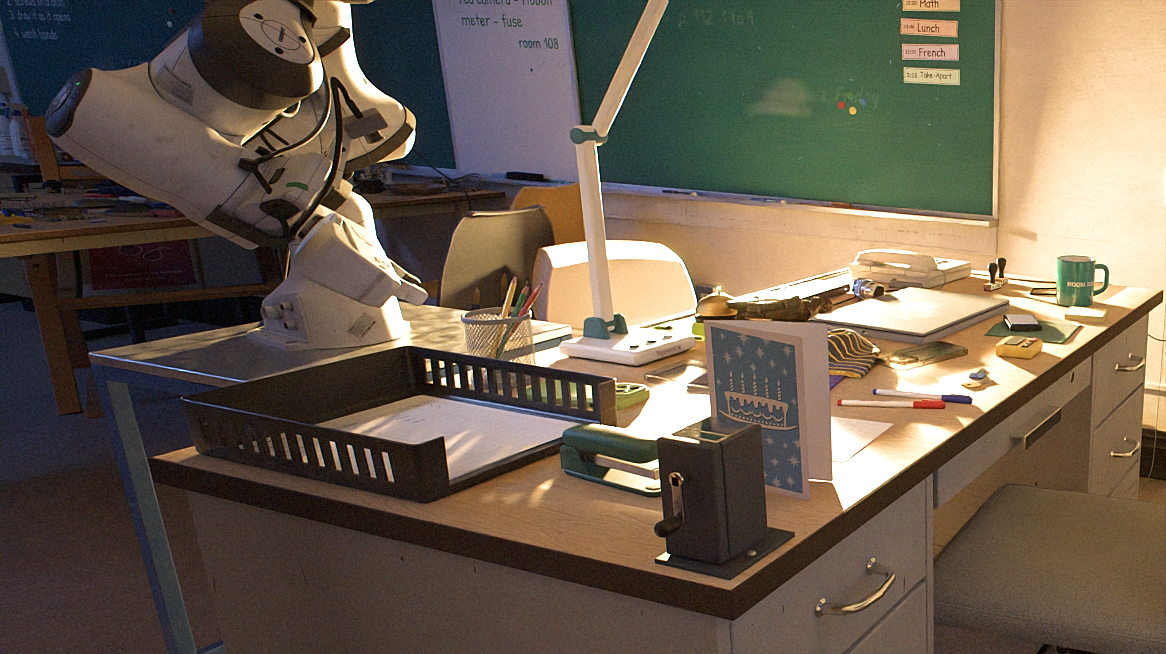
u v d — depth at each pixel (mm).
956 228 2999
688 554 842
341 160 988
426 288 3166
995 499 1691
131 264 3320
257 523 1004
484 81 3413
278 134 1380
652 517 934
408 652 981
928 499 1209
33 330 4043
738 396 986
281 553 1004
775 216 3195
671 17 3124
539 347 1625
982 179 2931
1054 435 1889
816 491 1011
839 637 1041
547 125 3376
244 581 1038
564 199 3201
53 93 4192
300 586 1009
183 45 901
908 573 1182
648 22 1337
